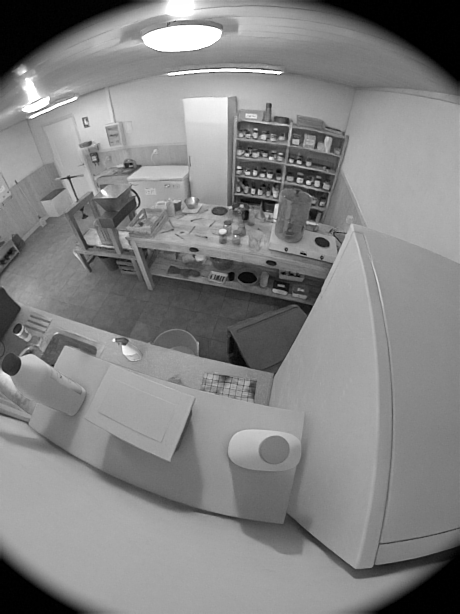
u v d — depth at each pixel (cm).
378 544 13.5
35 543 8.1
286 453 22.6
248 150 264.7
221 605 8.5
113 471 36.2
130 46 49.2
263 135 240.8
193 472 37.3
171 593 8.9
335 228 212.9
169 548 16.6
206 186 306.9
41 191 366.3
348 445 26.3
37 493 15.7
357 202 183.9
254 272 253.2
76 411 42.0
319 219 329.4
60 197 391.7
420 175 82.7
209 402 45.4
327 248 186.2
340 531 18.4
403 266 36.6
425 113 65.2
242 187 328.2
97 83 144.9
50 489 18.5
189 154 267.0
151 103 239.3
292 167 292.9
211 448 40.1
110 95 225.5
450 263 39.0
